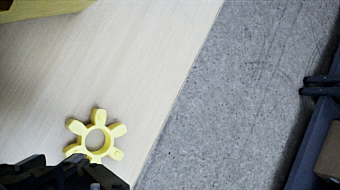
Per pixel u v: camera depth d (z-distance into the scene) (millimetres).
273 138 1727
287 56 1730
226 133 1510
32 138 320
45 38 318
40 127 324
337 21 1995
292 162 1855
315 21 1853
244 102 1563
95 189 145
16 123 310
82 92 346
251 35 1546
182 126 1350
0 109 301
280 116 1745
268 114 1682
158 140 1285
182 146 1361
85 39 342
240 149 1579
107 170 172
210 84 1421
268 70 1647
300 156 1634
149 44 389
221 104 1473
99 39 351
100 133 363
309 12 1810
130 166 390
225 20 1436
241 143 1579
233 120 1530
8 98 304
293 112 1813
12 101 306
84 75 345
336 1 1965
